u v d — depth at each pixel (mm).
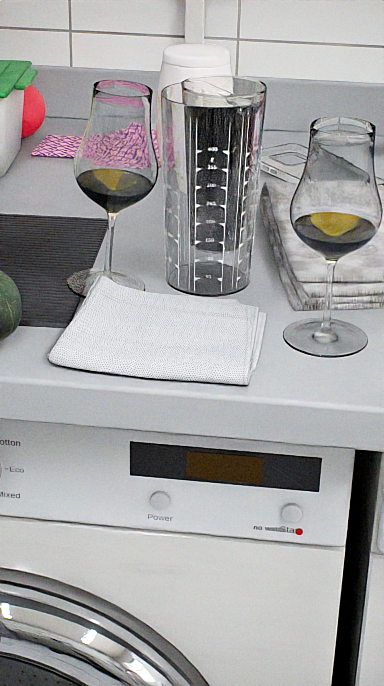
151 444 887
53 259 976
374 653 951
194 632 971
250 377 801
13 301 824
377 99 1320
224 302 899
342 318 894
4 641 939
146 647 963
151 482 904
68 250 994
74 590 978
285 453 876
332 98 1326
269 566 931
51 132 1324
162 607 964
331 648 961
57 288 922
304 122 1343
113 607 981
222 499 903
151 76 1341
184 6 1323
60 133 1321
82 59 1366
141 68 1362
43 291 916
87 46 1358
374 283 914
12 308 822
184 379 792
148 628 986
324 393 786
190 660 986
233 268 917
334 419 776
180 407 787
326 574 927
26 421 893
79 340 822
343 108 1330
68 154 1242
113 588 961
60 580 964
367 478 1022
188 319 866
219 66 1081
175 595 956
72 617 946
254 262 991
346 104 1327
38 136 1309
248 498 899
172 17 1330
